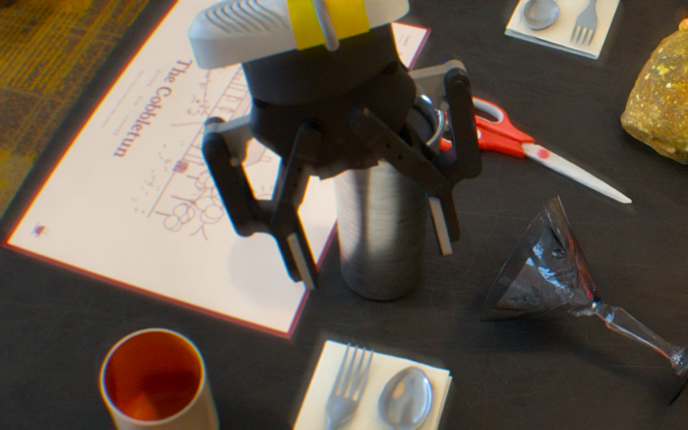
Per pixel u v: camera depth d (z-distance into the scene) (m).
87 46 1.926
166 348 0.652
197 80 0.915
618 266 0.879
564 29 1.085
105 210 0.783
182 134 0.863
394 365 0.751
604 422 0.768
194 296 0.751
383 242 0.737
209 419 0.640
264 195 0.839
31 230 0.746
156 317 0.729
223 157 0.445
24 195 0.770
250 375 0.718
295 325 0.758
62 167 0.801
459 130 0.482
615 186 0.945
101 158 0.820
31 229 0.747
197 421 0.619
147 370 0.662
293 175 0.458
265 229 0.480
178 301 0.743
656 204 0.941
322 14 0.357
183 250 0.778
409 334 0.781
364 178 0.682
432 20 1.054
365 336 0.770
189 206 0.810
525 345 0.800
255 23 0.356
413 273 0.793
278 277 0.785
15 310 0.692
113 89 0.880
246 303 0.760
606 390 0.789
